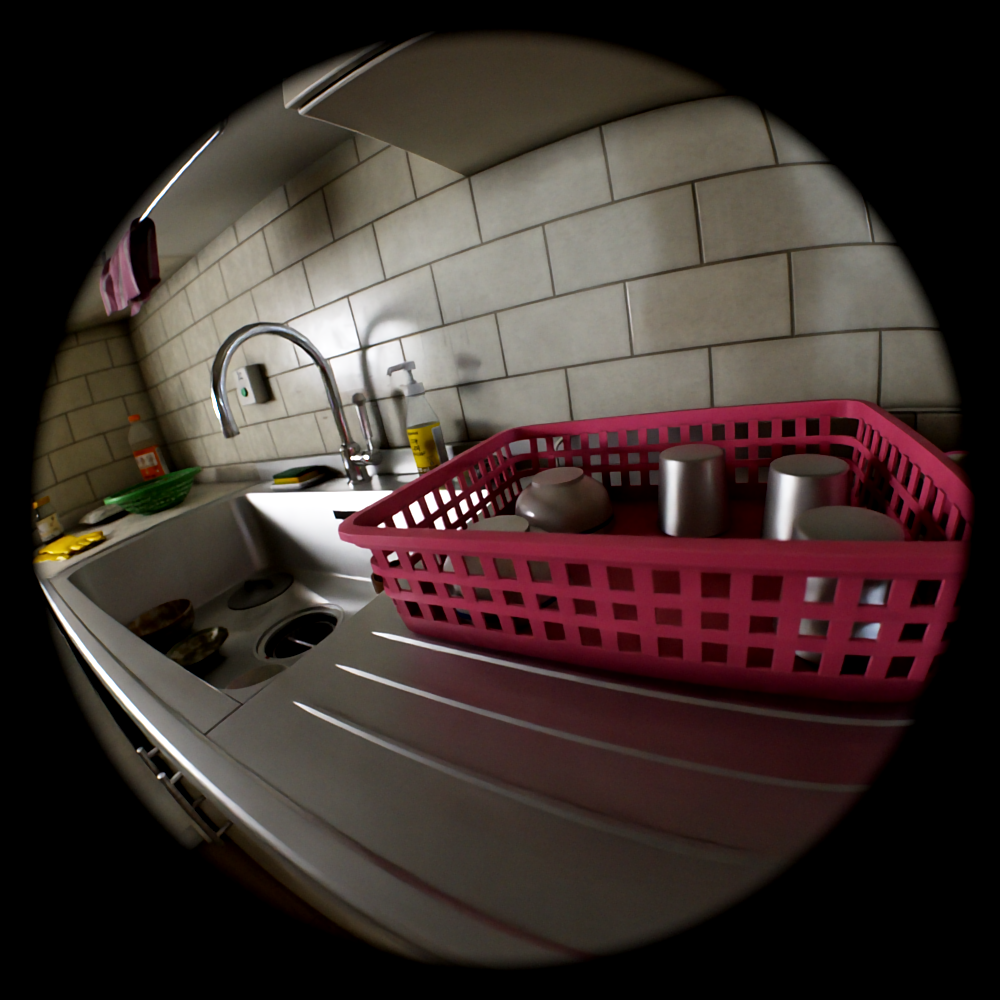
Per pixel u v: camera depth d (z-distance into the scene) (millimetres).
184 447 1291
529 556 221
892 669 189
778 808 149
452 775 200
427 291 667
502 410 688
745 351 494
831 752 163
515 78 341
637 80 360
